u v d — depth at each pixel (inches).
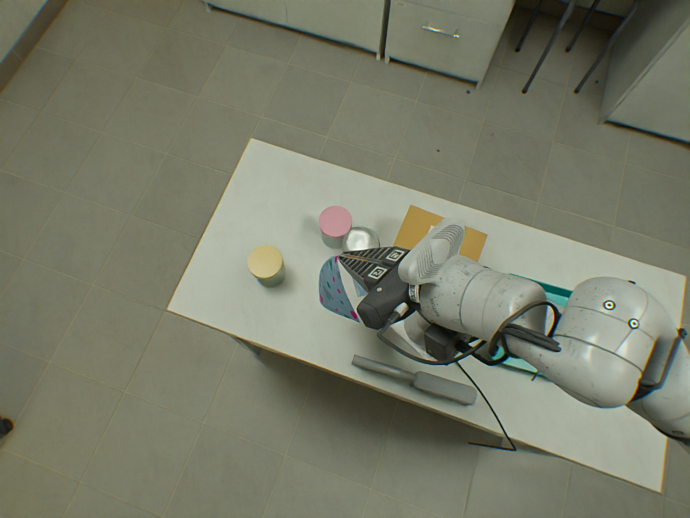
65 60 94.10
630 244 80.96
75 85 92.05
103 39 95.91
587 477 68.68
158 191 84.28
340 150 87.18
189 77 92.73
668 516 66.99
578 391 14.69
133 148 87.27
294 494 67.88
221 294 43.09
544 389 40.30
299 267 43.98
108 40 95.82
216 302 42.84
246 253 44.44
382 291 21.40
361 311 21.25
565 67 93.66
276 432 70.70
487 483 68.39
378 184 46.92
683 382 15.57
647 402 16.01
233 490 68.05
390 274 22.14
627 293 14.75
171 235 81.42
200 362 74.16
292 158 47.91
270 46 95.35
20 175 85.34
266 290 43.23
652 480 37.93
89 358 74.35
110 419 71.29
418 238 40.42
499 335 16.64
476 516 66.96
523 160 86.51
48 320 76.39
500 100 90.98
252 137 88.10
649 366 16.22
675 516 66.99
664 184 84.87
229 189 46.72
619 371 14.20
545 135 88.32
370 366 38.40
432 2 76.57
